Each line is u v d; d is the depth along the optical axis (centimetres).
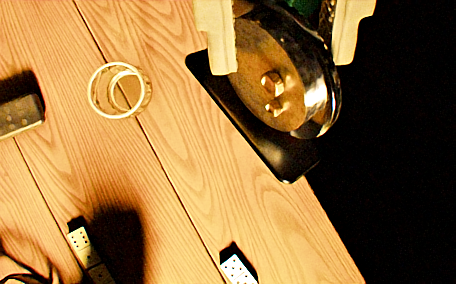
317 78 15.8
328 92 15.6
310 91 15.9
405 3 157.2
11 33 54.1
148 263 50.1
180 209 51.0
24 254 50.1
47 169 51.6
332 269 49.9
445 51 154.6
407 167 148.7
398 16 156.5
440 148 149.6
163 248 50.3
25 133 52.2
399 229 145.6
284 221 50.8
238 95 20.0
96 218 50.8
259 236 50.5
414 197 147.2
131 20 54.3
